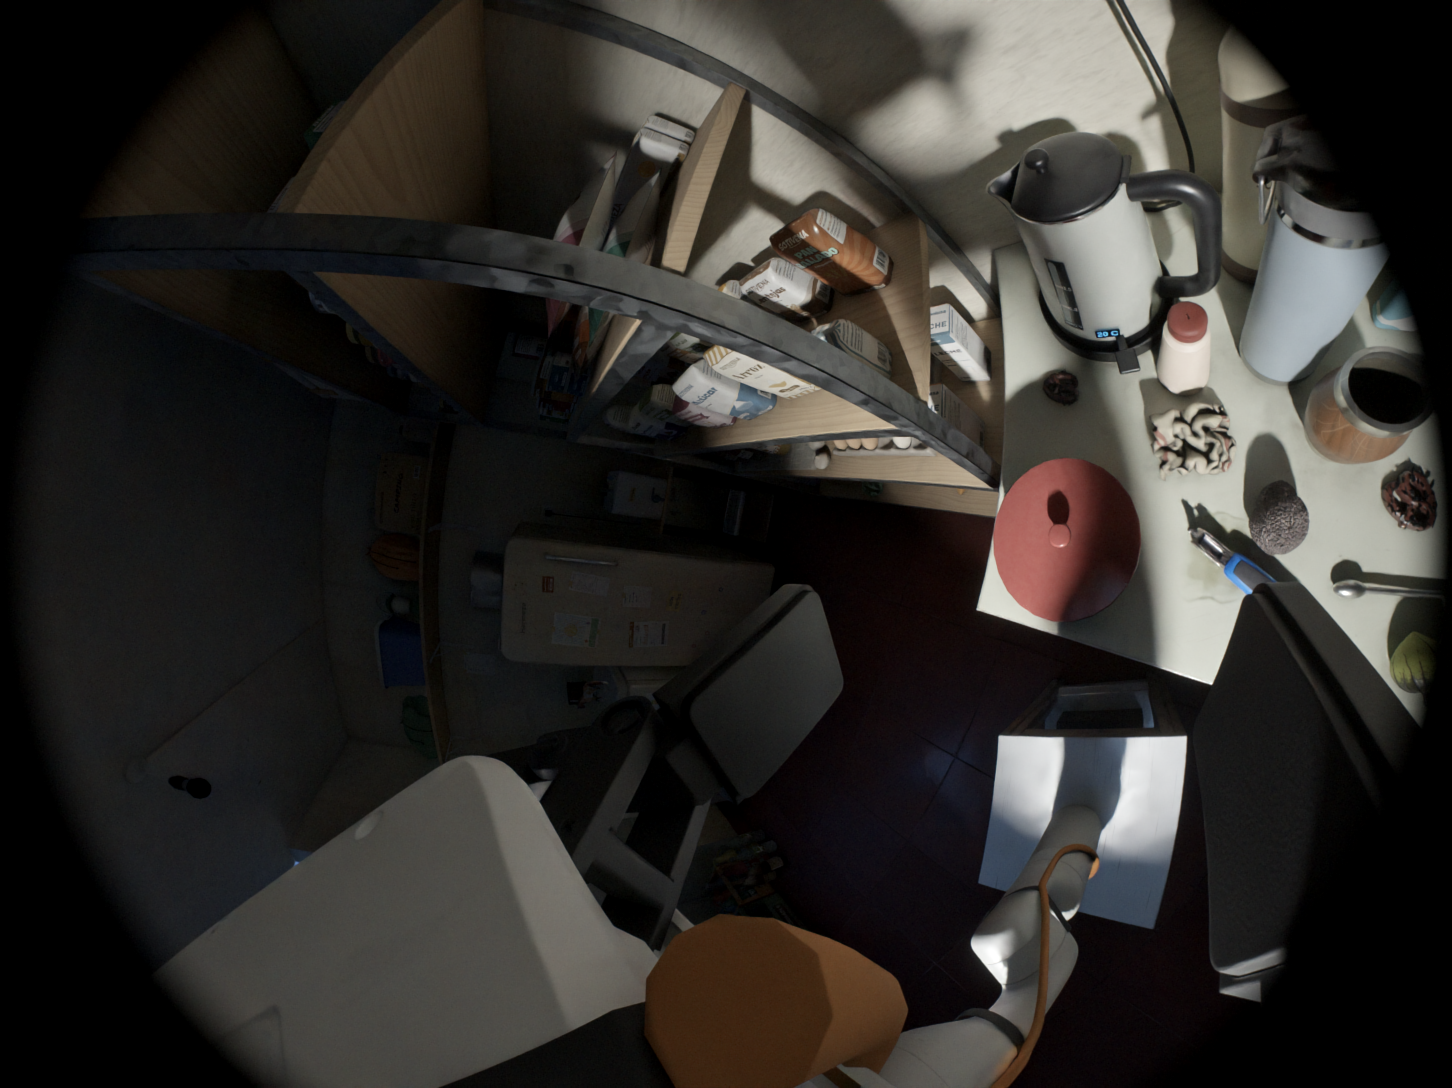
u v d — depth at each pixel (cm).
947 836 85.6
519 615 136.4
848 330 36.8
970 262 41.3
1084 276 17.5
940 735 102.6
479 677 184.3
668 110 25.7
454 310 46.3
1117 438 24.3
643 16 12.3
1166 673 43.3
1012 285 34.3
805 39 14.1
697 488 233.4
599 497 206.2
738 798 6.1
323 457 119.7
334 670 134.5
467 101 16.5
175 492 32.7
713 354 50.3
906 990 64.0
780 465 118.5
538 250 17.6
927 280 36.0
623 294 21.0
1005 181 17.9
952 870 77.9
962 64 11.7
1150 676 43.6
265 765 60.7
